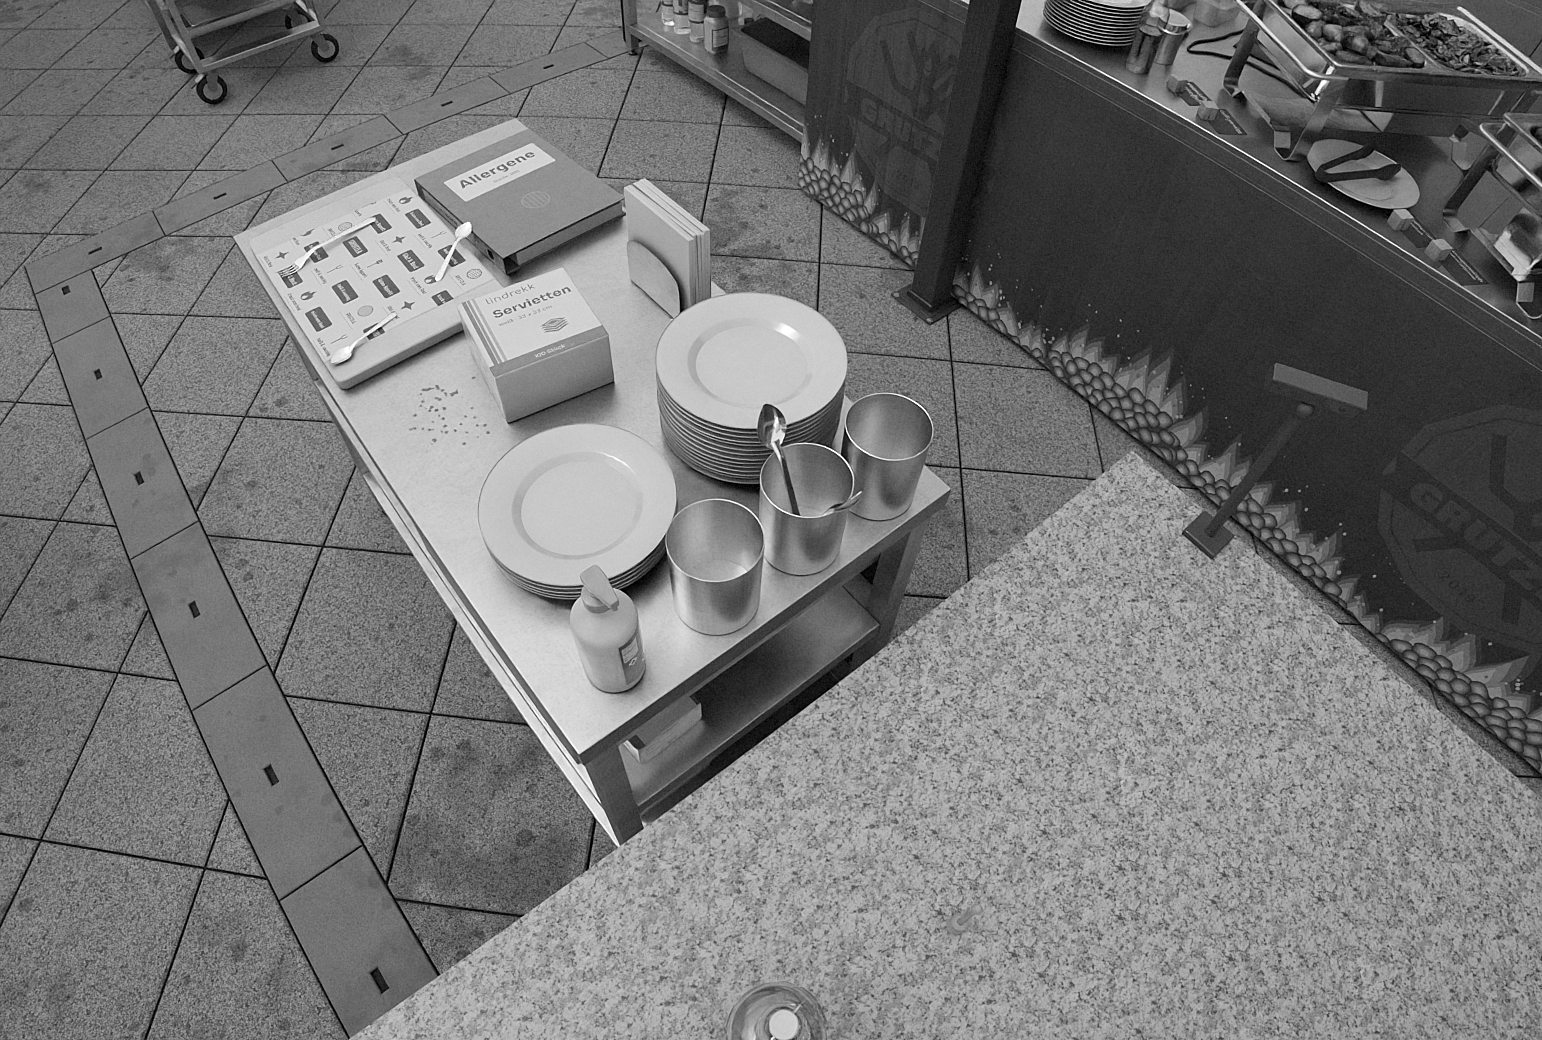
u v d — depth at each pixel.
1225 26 2.074
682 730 1.318
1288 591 1.212
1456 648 1.839
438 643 1.949
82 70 3.469
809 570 1.090
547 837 1.712
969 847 0.992
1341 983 0.902
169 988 1.488
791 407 1.091
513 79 3.399
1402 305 1.588
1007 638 1.154
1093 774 1.047
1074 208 2.117
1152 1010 0.887
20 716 1.777
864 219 2.781
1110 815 1.017
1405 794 1.035
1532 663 1.701
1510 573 1.658
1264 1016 0.882
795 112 3.040
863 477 1.087
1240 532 2.219
